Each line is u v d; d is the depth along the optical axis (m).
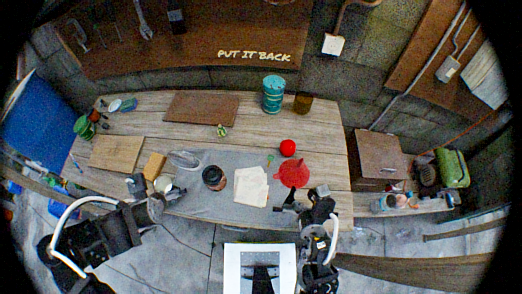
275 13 0.443
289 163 0.586
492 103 0.299
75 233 0.168
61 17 0.305
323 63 0.610
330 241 0.301
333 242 0.267
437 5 0.224
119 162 0.617
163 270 1.090
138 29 0.480
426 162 1.055
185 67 0.692
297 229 0.526
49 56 0.475
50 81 0.656
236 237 1.242
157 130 0.704
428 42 0.351
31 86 0.430
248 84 0.767
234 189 0.579
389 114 0.782
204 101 0.756
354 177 0.834
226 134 0.690
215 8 0.436
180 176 0.605
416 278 0.210
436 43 0.337
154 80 0.762
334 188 0.586
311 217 0.352
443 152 0.740
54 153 0.699
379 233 1.211
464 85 0.408
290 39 0.524
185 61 0.640
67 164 0.621
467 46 0.259
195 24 0.489
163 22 0.469
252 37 0.533
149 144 0.672
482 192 0.901
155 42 0.545
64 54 0.505
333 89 0.722
